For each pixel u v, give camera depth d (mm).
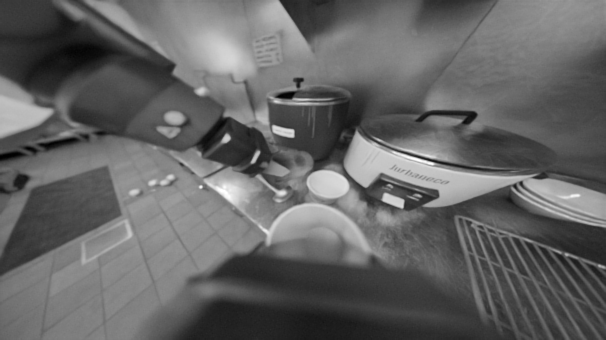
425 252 286
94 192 1412
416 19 370
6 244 985
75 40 74
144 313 678
